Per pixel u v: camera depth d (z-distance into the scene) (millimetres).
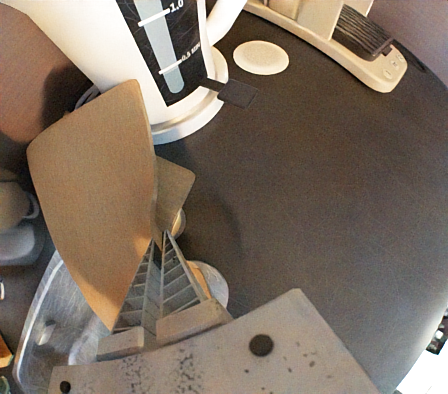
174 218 156
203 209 185
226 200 185
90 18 68
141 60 114
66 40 78
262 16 241
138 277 108
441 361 249
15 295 169
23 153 202
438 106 201
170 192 159
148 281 98
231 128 203
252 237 176
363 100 205
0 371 118
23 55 123
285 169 189
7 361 122
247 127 202
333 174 185
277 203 182
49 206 145
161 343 58
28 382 139
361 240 168
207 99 195
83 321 294
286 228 176
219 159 195
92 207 152
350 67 203
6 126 155
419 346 122
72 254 142
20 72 134
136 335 62
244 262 172
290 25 221
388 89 192
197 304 69
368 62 191
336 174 185
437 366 249
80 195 149
